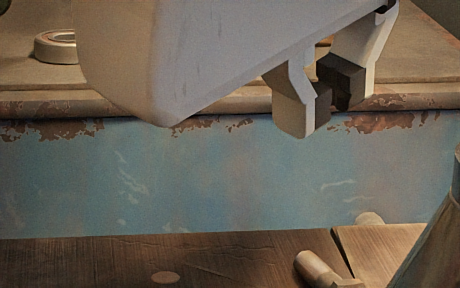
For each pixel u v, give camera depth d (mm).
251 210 705
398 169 706
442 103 688
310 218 712
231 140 686
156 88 374
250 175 696
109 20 373
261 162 693
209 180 694
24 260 565
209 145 685
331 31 428
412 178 709
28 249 577
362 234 602
